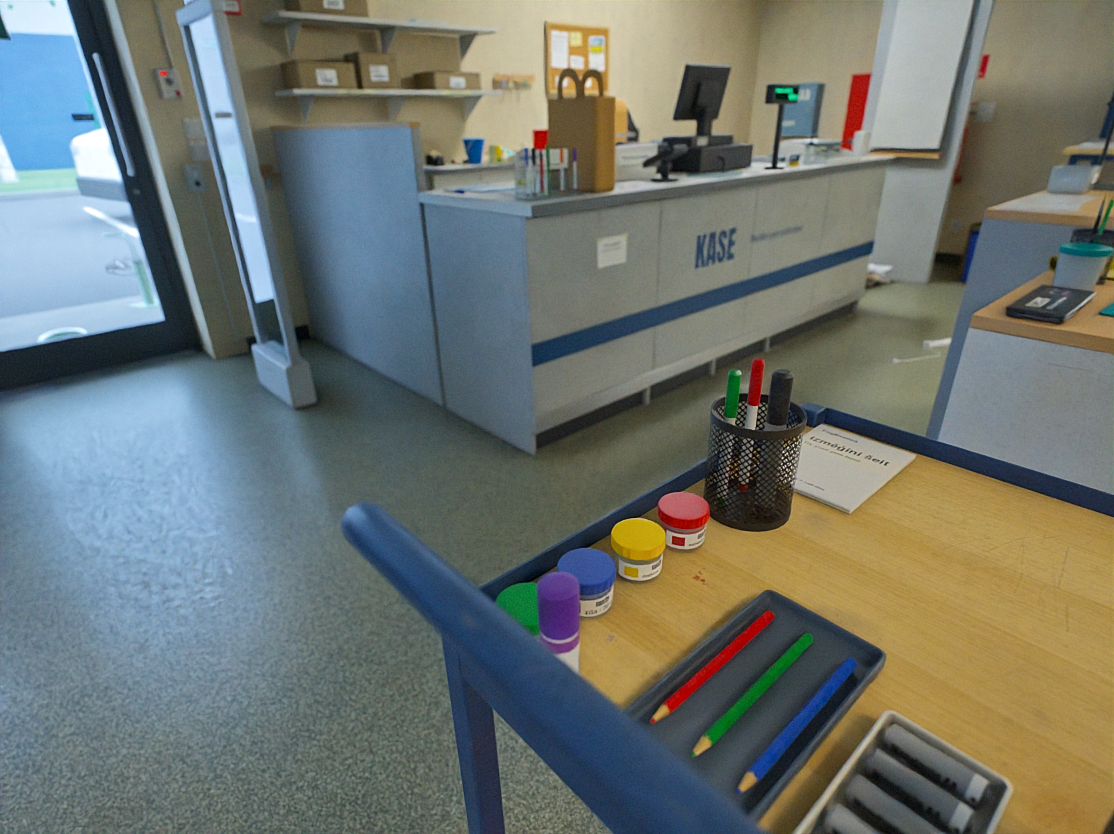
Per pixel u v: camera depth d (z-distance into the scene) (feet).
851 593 1.577
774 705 1.273
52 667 4.836
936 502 1.932
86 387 10.135
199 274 10.637
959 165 15.593
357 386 9.876
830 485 1.998
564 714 0.683
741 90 18.657
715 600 1.567
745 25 17.872
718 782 1.129
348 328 10.810
